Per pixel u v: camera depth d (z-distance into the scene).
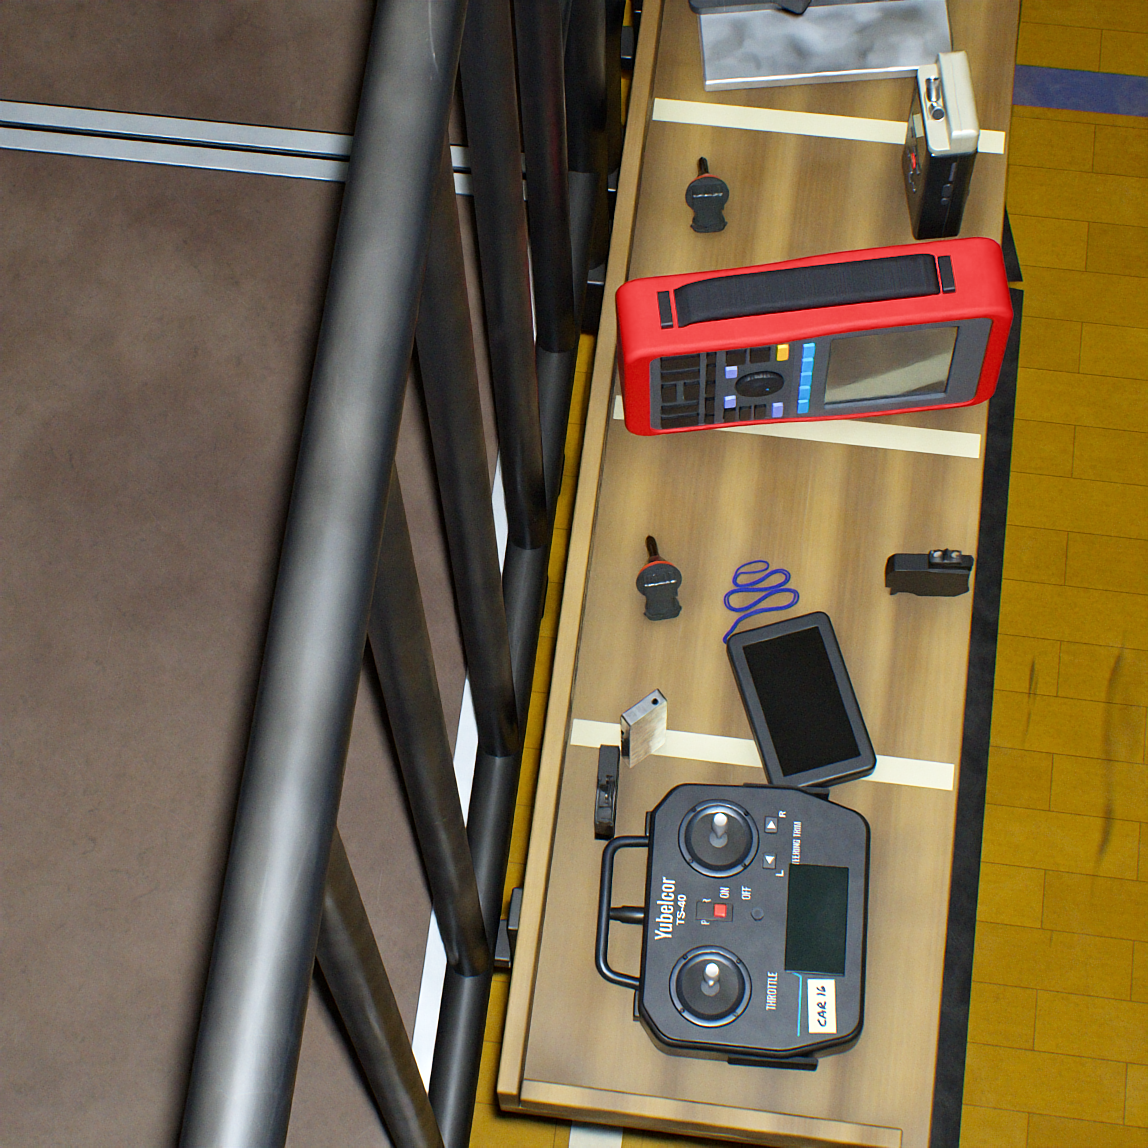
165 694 2.245
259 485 2.307
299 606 1.137
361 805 2.203
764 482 2.110
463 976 2.017
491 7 1.456
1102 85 3.299
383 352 1.178
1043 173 3.263
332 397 1.170
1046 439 3.142
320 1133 2.112
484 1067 2.921
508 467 2.000
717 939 1.942
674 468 2.119
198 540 2.292
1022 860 2.970
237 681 2.246
